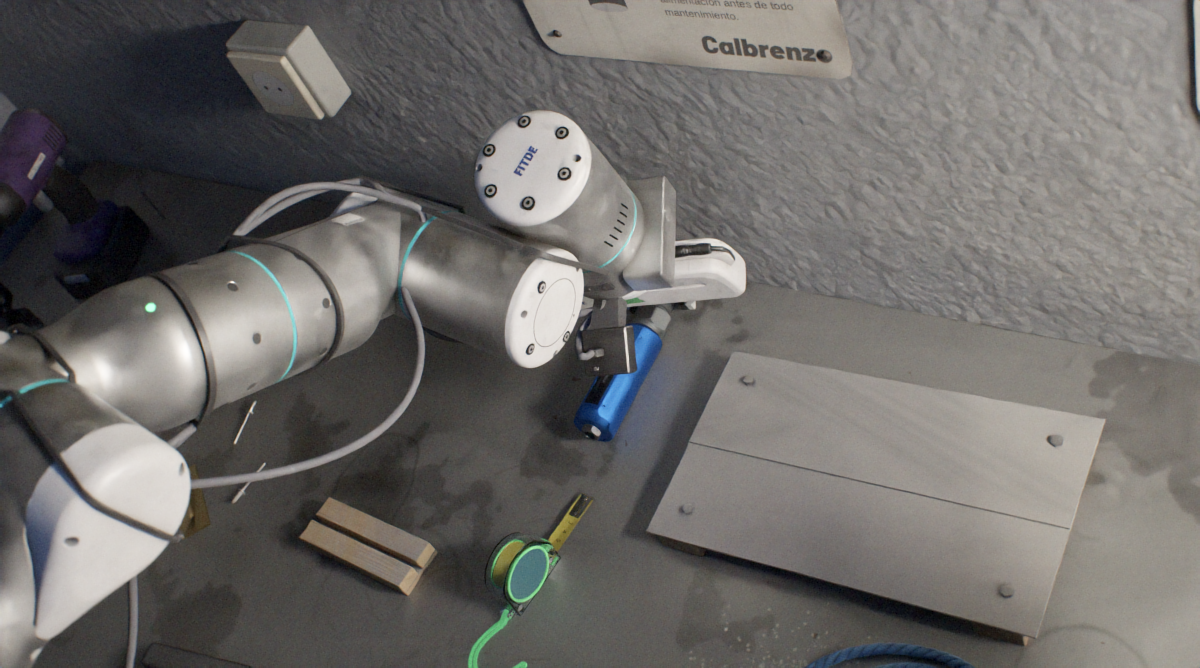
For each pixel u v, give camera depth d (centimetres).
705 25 107.6
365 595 126.5
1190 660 97.2
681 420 126.6
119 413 81.3
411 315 106.7
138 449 77.7
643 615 114.9
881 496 111.7
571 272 107.4
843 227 121.1
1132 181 99.5
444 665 118.6
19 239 196.0
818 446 116.6
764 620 110.7
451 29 125.2
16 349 83.5
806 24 102.0
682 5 106.9
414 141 145.4
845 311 128.1
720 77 112.4
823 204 119.7
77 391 81.5
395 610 124.2
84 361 85.5
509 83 127.9
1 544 76.0
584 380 133.9
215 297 91.1
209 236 170.7
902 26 97.9
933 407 115.1
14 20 168.7
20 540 76.1
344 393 144.5
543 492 126.9
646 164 127.9
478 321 105.0
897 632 106.1
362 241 103.7
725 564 115.3
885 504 111.1
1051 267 111.8
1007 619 101.4
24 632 76.9
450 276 105.8
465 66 129.1
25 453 76.8
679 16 108.2
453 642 119.8
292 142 159.4
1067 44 92.0
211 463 144.7
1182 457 107.2
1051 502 105.9
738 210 126.8
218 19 144.3
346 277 100.3
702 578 115.2
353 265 101.3
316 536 130.4
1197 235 100.8
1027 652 101.6
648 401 129.4
